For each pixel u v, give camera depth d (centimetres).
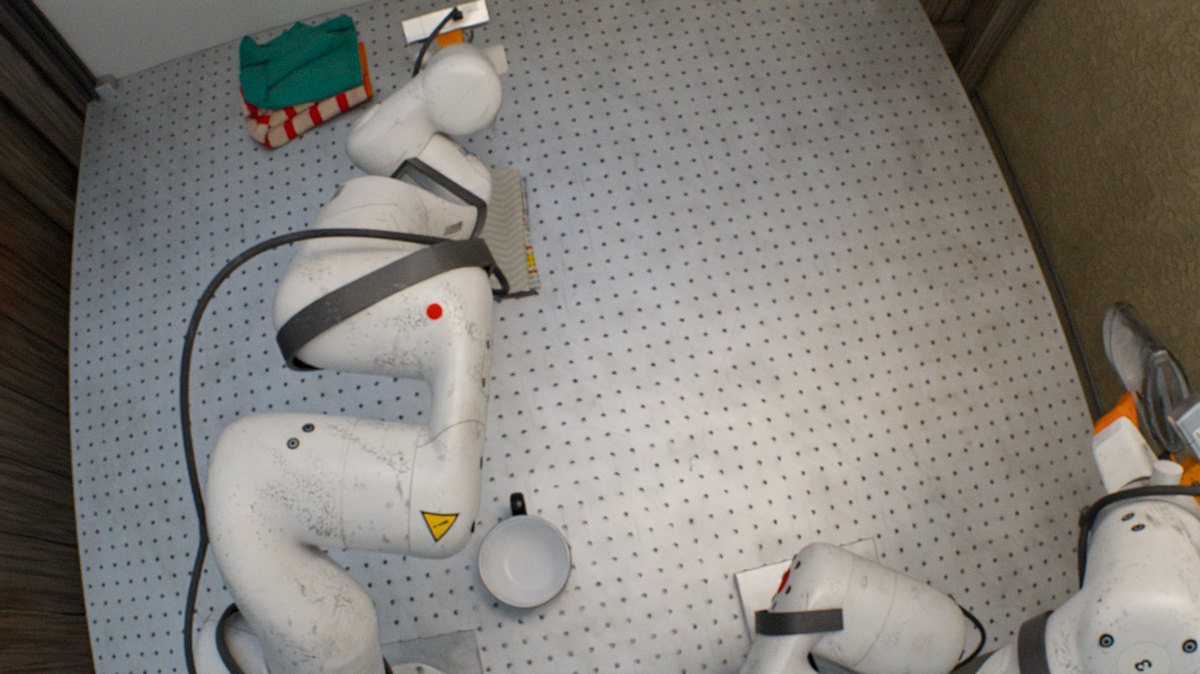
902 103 115.1
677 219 108.9
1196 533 34.4
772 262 107.1
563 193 110.1
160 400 101.3
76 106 129.0
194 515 96.8
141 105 115.9
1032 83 168.5
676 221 108.8
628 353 103.4
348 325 48.1
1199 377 131.7
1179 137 124.4
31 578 126.0
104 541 95.3
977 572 94.9
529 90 115.1
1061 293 176.4
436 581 94.9
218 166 112.0
